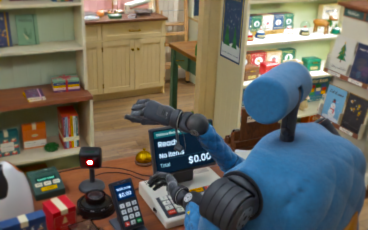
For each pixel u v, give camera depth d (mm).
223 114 3823
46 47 3020
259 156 1152
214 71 3826
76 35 3174
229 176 1127
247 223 1150
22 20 3004
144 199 1851
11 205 1614
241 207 1041
